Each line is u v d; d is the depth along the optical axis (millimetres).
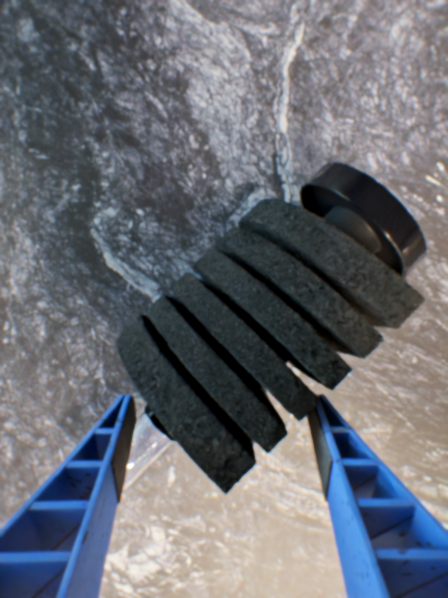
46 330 198
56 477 122
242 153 202
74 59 202
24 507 112
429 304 201
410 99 204
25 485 196
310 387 199
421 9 206
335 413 146
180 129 202
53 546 120
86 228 200
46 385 197
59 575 102
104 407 197
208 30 204
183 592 195
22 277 198
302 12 205
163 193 201
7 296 198
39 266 199
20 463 196
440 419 200
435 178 203
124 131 201
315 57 204
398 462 199
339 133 203
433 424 200
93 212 200
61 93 201
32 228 199
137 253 200
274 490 198
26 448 196
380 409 200
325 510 198
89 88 202
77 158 201
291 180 202
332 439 135
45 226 199
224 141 202
